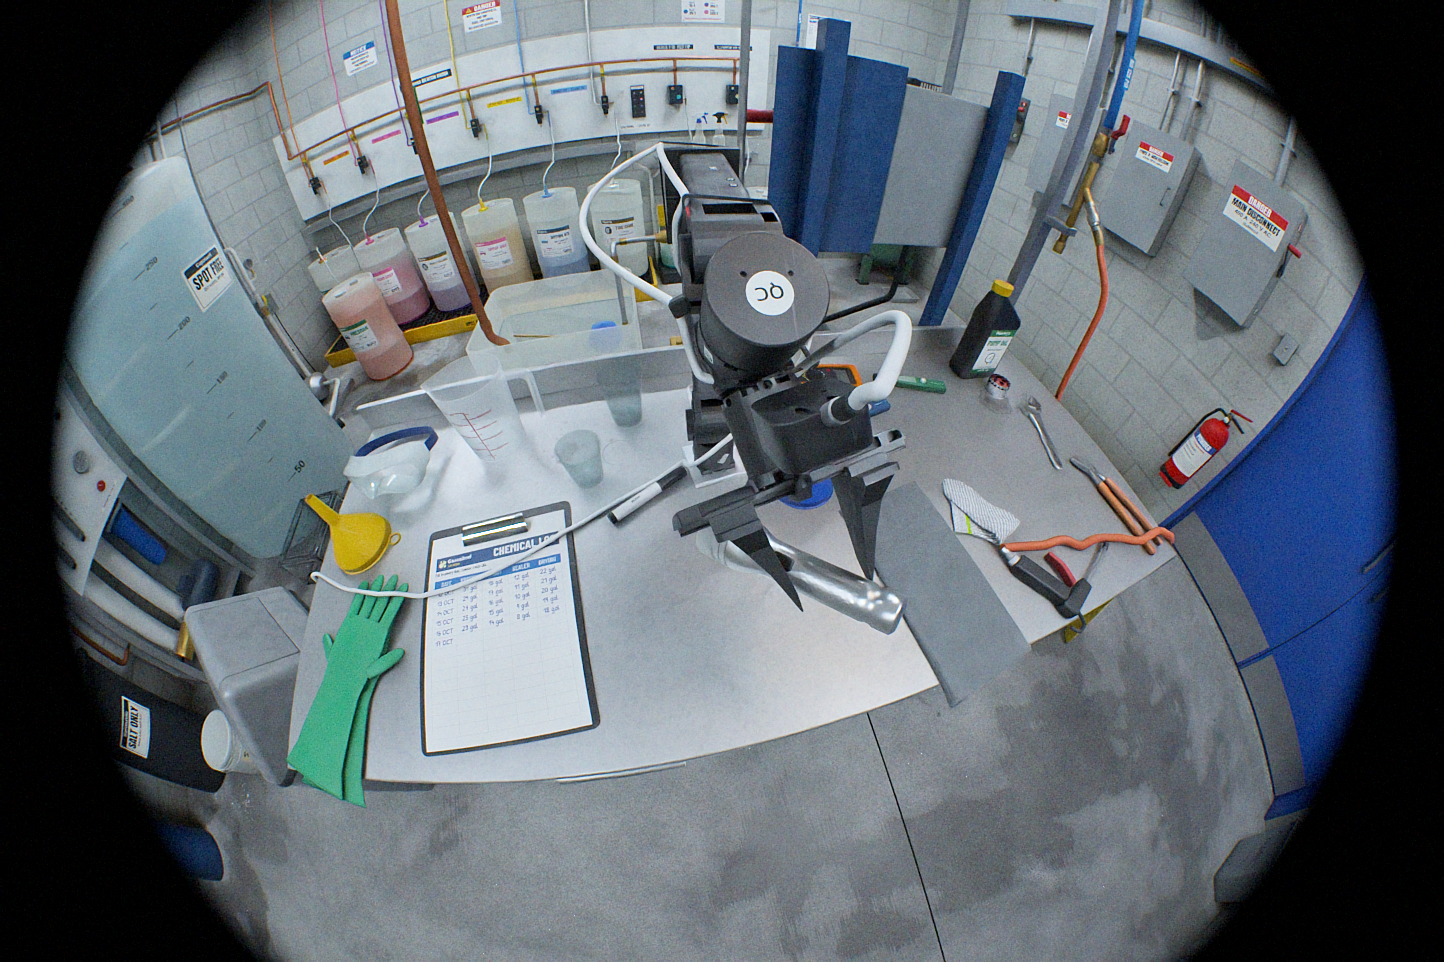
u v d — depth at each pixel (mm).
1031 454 646
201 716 730
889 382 116
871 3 1629
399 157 1824
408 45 1280
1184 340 1191
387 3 248
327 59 1065
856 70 460
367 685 373
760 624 462
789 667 430
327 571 470
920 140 565
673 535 536
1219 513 1197
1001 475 613
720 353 208
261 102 993
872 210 673
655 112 2118
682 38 1748
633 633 452
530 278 2580
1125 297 1452
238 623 490
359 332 1886
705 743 378
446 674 400
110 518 531
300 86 1098
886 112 521
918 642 443
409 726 359
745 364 207
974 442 659
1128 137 1014
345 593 452
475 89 1676
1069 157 525
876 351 812
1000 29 1370
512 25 1437
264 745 405
